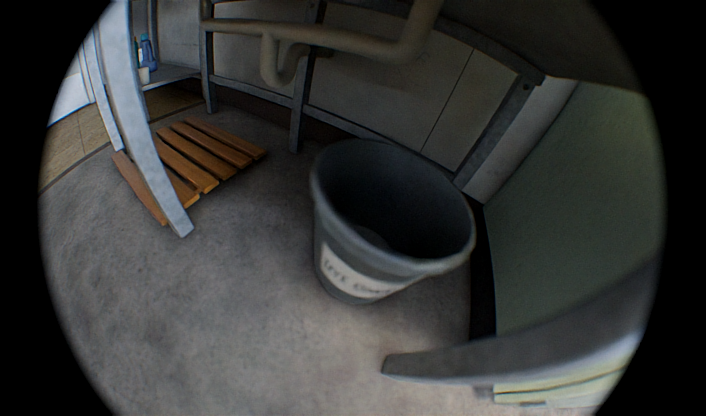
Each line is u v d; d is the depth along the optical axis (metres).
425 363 0.194
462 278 0.481
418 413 0.234
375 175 0.393
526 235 0.345
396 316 0.366
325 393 0.237
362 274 0.231
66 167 0.259
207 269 0.317
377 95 0.551
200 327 0.244
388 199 0.427
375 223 0.479
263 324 0.288
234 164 0.504
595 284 0.142
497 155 0.496
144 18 0.563
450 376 0.144
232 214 0.420
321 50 0.452
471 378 0.121
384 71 0.496
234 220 0.412
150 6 0.514
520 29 0.151
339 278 0.279
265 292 0.329
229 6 0.479
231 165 0.507
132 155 0.177
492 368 0.108
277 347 0.270
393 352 0.312
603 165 0.178
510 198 0.464
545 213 0.309
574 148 0.261
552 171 0.322
